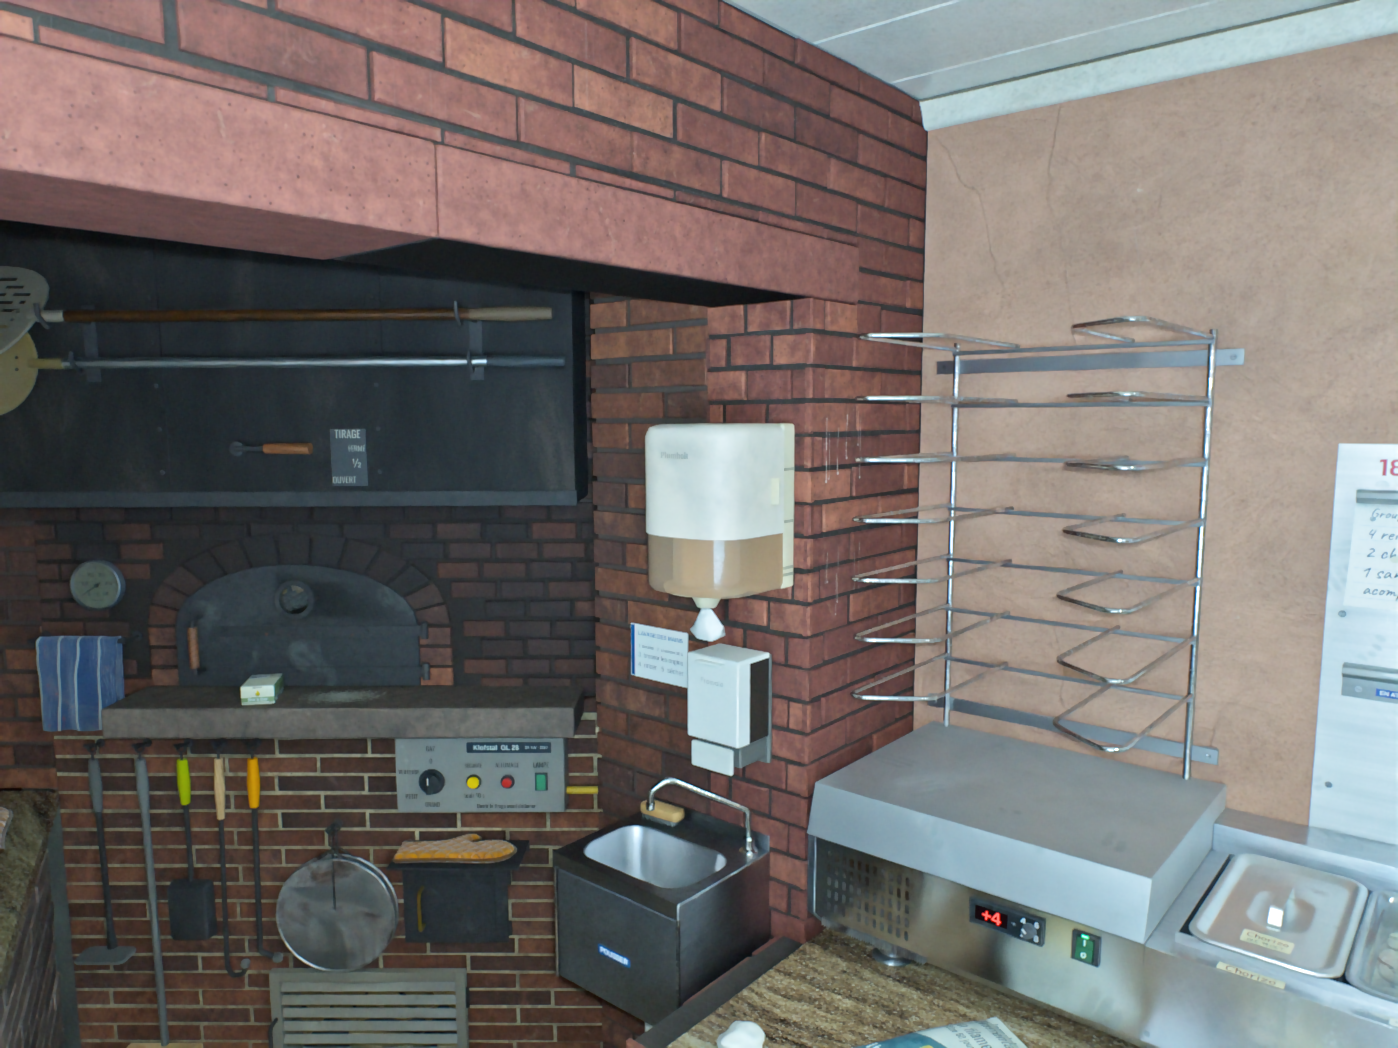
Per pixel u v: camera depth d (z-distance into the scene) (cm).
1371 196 144.1
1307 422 152.1
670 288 151.1
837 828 161.3
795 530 169.3
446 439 202.5
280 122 91.6
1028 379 180.0
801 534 169.3
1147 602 139.9
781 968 162.7
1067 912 136.6
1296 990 119.8
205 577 230.1
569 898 178.7
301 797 237.2
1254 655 160.1
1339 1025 116.1
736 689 167.1
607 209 124.7
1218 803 159.7
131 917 241.4
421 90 103.3
